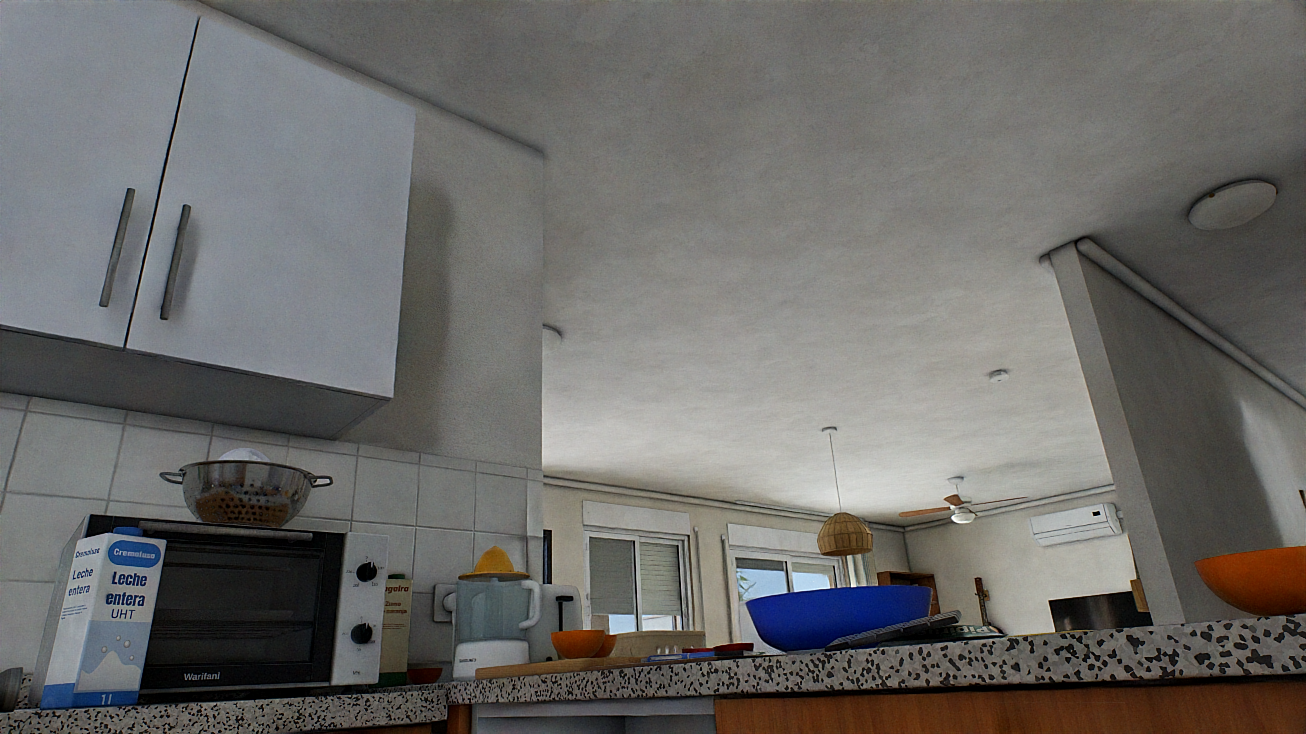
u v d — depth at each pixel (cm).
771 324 378.1
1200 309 388.1
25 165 124.3
